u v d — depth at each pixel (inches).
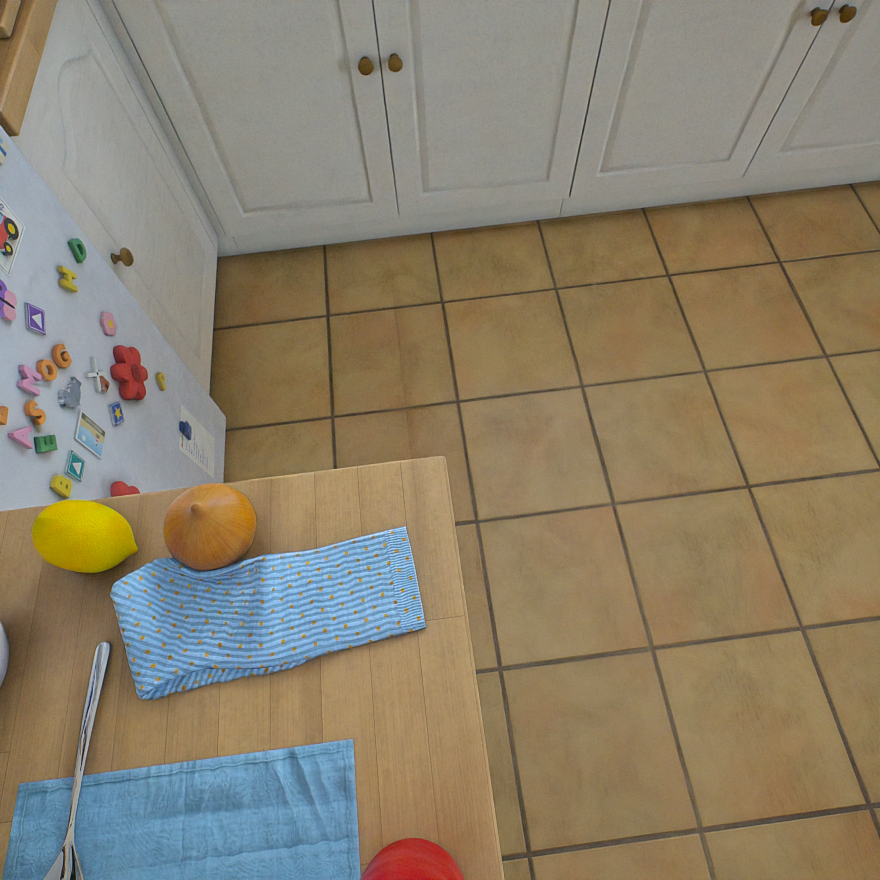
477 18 49.82
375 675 18.17
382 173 62.53
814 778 46.80
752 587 53.41
